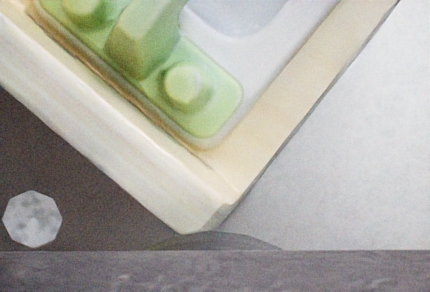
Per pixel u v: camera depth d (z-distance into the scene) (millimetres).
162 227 273
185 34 175
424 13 268
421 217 268
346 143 270
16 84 144
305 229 270
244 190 177
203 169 164
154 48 167
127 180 142
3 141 277
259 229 271
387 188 269
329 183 270
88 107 143
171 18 164
